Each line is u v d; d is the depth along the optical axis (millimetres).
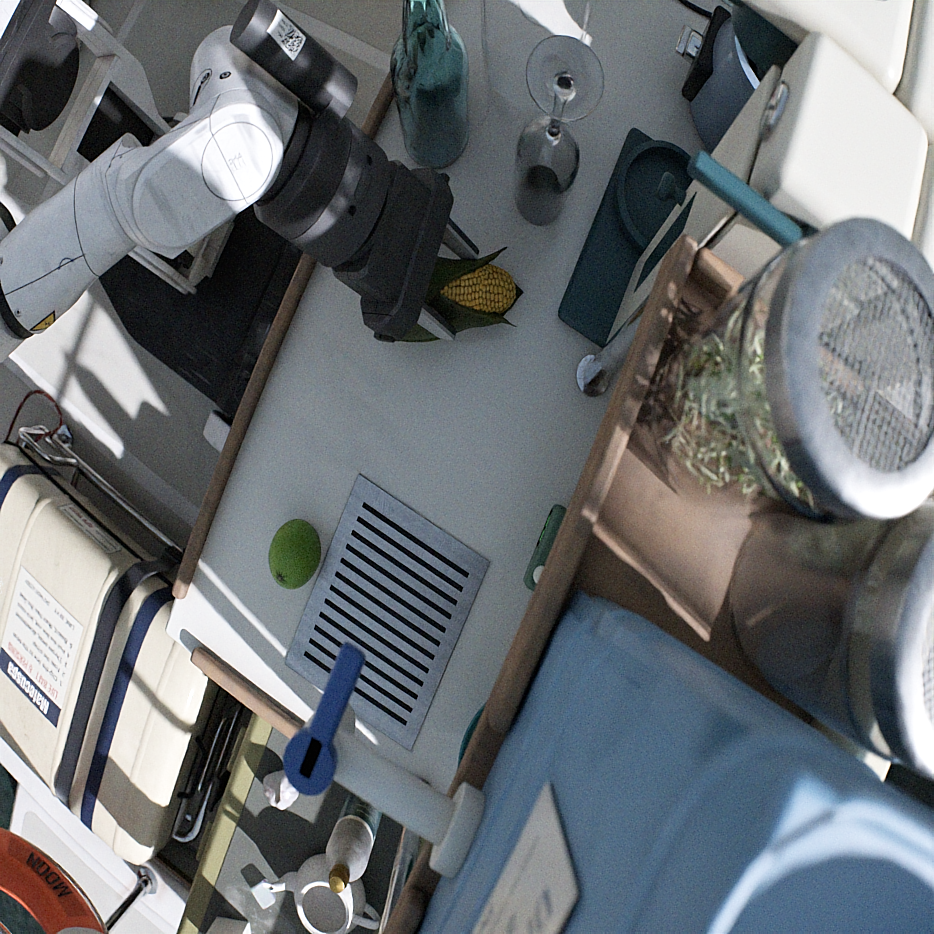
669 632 358
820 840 97
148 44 1622
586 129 686
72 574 1206
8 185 1615
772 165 272
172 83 1616
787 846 97
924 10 269
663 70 688
